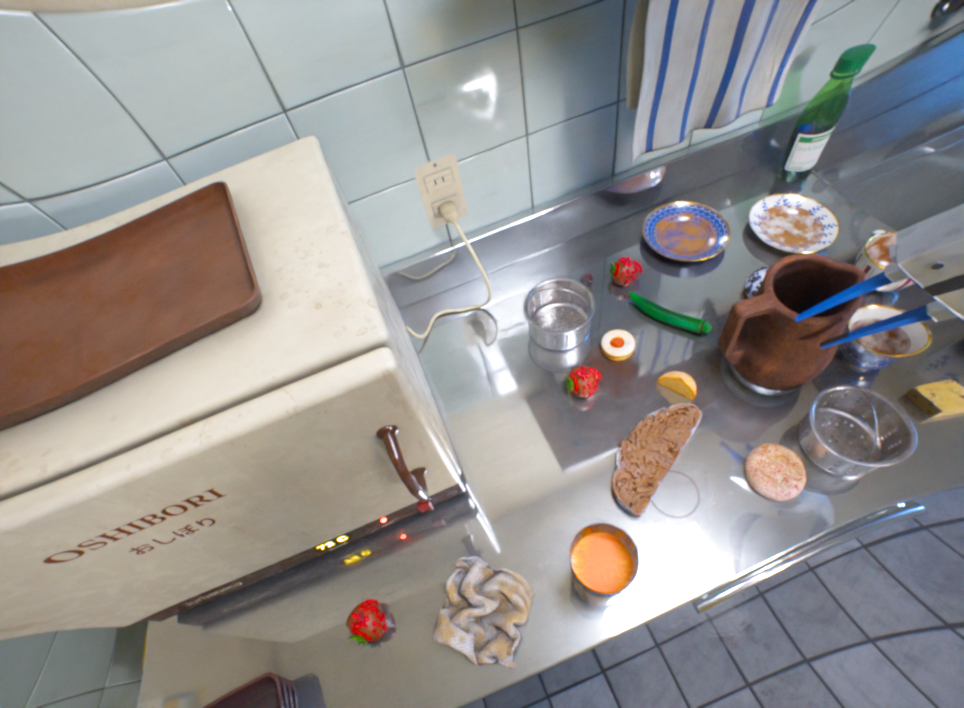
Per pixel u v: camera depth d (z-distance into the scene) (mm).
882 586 1264
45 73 499
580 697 1235
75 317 468
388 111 637
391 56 586
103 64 500
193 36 502
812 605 1258
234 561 558
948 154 953
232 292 449
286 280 452
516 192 815
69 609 501
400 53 587
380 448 479
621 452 674
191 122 560
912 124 931
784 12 582
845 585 1272
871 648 1209
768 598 1281
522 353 800
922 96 962
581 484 673
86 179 567
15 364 445
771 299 581
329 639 619
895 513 791
